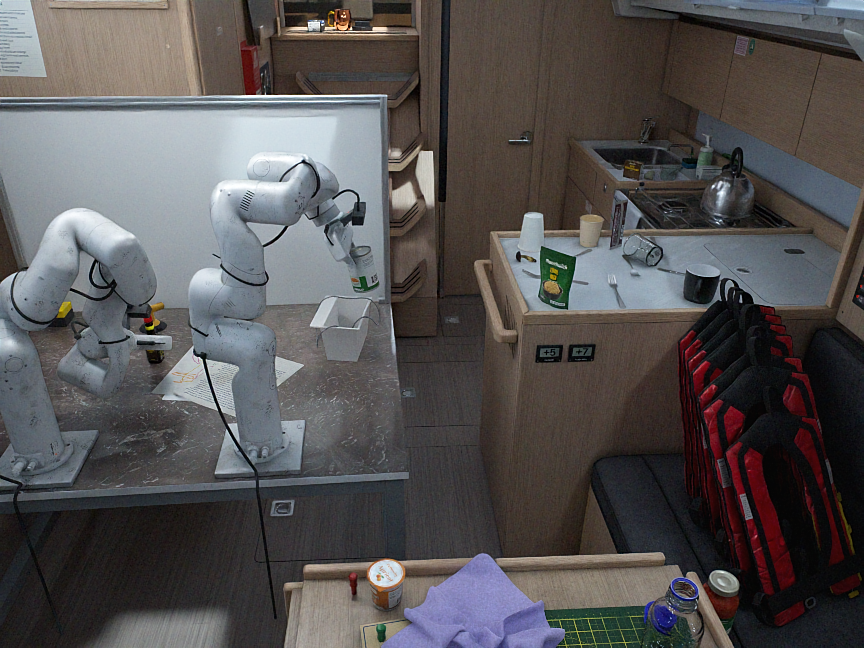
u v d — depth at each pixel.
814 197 2.571
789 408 1.626
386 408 1.732
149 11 1.992
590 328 1.848
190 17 2.017
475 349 3.481
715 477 1.548
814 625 1.513
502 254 2.178
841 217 2.421
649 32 3.392
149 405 1.734
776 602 1.505
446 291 3.999
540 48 3.398
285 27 3.780
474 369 3.312
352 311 2.051
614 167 3.123
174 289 2.179
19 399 1.407
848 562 1.588
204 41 2.171
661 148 3.532
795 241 2.360
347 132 1.999
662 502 1.857
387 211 2.104
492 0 3.282
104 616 2.059
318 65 3.551
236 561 2.251
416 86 3.579
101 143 1.948
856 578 1.598
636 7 3.262
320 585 1.278
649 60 3.455
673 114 3.590
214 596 2.127
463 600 1.243
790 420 1.590
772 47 2.516
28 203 2.008
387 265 2.193
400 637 1.153
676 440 2.050
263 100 1.921
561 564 1.312
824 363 1.823
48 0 1.953
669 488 1.902
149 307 1.722
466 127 3.559
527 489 2.106
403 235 3.491
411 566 1.294
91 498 1.483
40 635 2.000
